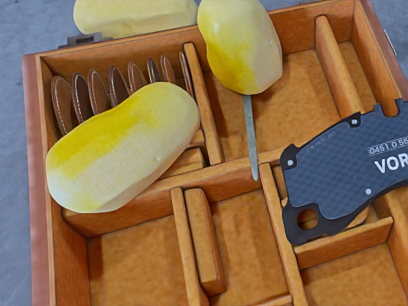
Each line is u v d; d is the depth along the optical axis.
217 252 0.433
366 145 0.439
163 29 0.521
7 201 0.469
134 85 0.453
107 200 0.381
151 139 0.390
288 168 0.434
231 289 0.438
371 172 0.427
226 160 0.495
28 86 0.459
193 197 0.430
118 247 0.448
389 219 0.426
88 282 0.431
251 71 0.462
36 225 0.402
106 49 0.473
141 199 0.423
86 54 0.470
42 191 0.415
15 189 0.474
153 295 0.432
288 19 0.516
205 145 0.454
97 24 0.514
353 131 0.445
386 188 0.420
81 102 0.451
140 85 0.482
